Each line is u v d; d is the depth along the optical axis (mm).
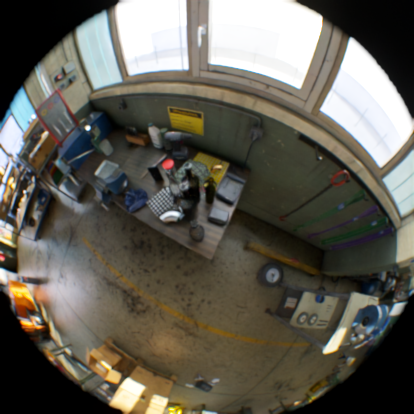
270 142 743
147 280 1448
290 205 1179
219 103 659
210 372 897
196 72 545
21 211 883
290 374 668
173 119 915
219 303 1369
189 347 1104
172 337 1159
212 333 1203
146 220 837
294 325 810
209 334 1197
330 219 981
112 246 1582
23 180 1190
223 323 1261
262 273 1400
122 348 962
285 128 603
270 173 980
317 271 1313
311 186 840
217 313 1317
